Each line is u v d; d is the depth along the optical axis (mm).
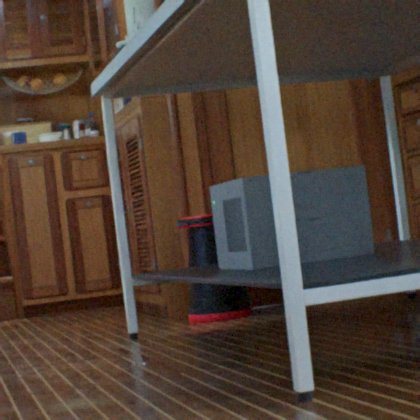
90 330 4351
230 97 4425
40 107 6279
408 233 4051
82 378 2788
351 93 4549
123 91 3794
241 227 3039
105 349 3496
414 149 4438
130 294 3770
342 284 2051
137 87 3808
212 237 4119
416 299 3950
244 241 3023
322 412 1886
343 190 3056
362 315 3604
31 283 5652
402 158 4594
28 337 4338
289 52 3420
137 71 3254
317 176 3038
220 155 4392
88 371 2931
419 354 2465
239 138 4427
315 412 1895
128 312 3765
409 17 3005
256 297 4405
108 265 5759
